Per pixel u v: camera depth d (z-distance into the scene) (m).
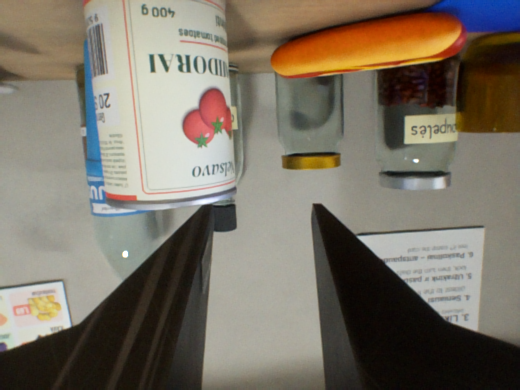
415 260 0.567
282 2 0.218
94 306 0.521
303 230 0.542
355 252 0.077
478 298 0.591
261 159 0.518
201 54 0.184
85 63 0.268
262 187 0.524
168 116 0.180
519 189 0.575
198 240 0.082
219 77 0.196
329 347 0.074
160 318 0.061
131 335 0.058
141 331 0.059
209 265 0.089
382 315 0.061
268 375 0.571
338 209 0.543
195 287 0.072
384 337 0.057
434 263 0.571
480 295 0.595
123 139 0.183
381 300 0.065
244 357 0.561
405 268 0.567
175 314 0.062
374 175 0.542
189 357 0.066
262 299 0.551
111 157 0.189
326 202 0.539
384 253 0.559
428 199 0.558
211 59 0.190
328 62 0.277
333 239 0.082
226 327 0.550
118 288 0.068
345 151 0.531
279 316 0.558
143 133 0.180
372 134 0.532
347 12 0.244
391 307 0.063
